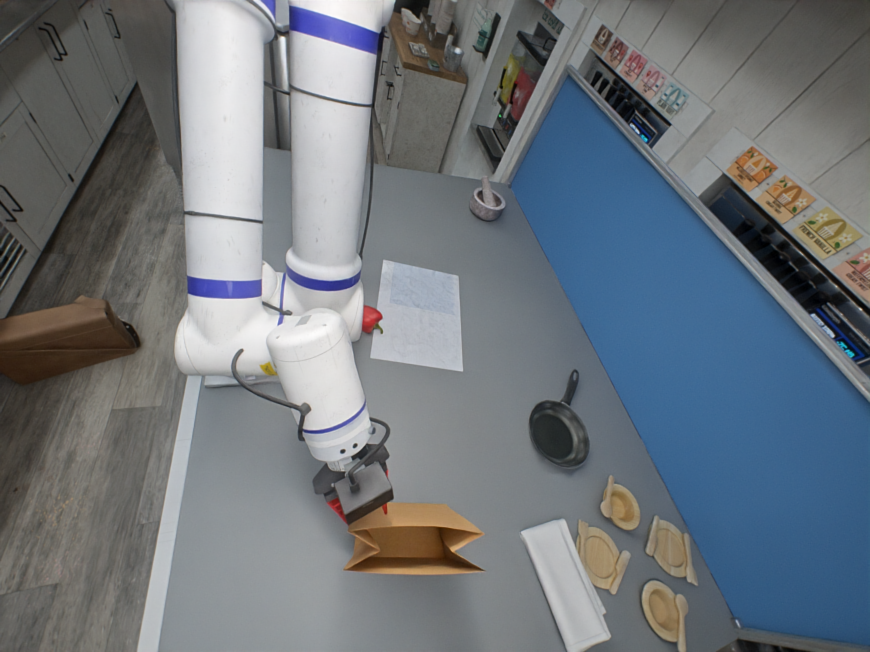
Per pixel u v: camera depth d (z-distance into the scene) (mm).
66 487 1321
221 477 747
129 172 2276
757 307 839
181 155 490
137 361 1644
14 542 1202
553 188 1520
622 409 1187
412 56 2491
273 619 646
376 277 1202
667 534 968
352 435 471
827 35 810
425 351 1086
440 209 1541
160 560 649
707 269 942
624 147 1180
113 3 1242
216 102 426
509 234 1587
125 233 2012
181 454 752
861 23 760
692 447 986
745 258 847
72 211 1993
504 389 1092
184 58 417
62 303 1693
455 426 972
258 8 423
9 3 1508
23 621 1112
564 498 945
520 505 900
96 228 1976
